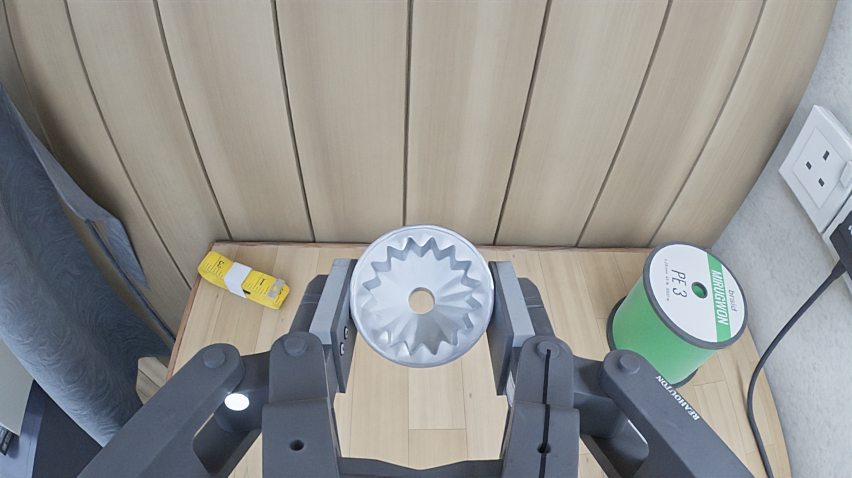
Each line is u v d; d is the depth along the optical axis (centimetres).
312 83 29.9
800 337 29.7
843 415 21.4
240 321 36.1
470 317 11.5
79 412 37.7
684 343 28.4
